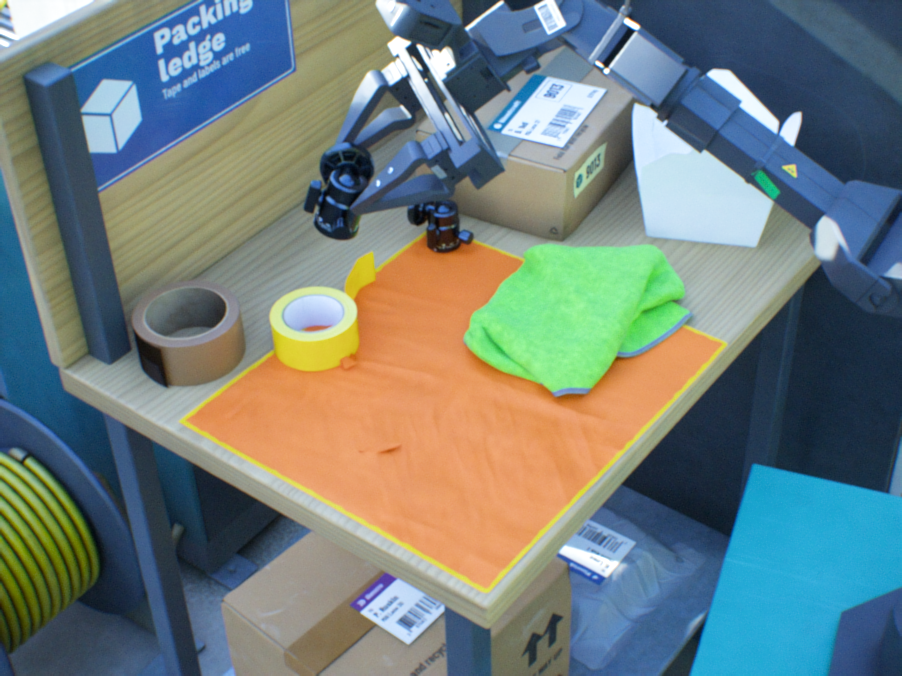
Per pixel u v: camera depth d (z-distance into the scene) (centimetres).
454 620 124.6
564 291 140.1
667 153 143.0
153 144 136.2
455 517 122.0
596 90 157.5
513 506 122.8
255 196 151.4
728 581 136.0
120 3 126.5
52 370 226.9
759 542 139.6
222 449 129.1
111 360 138.1
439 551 119.1
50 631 228.9
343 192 109.8
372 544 120.3
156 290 139.2
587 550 187.3
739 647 130.1
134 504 151.1
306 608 158.4
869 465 180.7
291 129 152.1
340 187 109.7
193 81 137.5
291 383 135.5
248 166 148.7
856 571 136.6
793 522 141.5
